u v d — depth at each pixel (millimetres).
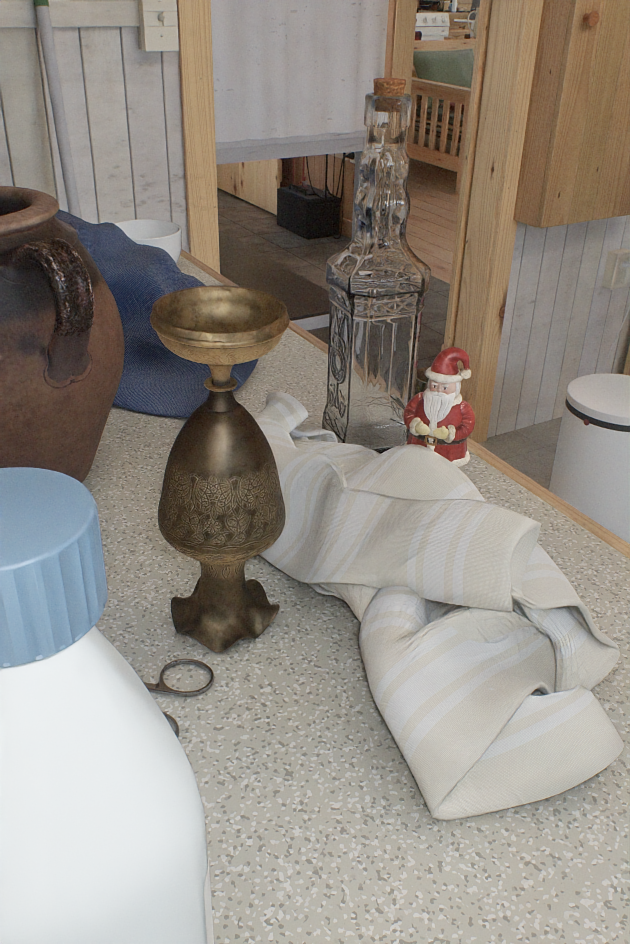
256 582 635
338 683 563
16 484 247
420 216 5206
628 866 453
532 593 526
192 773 277
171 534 539
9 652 227
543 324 2686
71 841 238
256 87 2561
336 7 2585
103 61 1707
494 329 2567
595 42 2134
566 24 2091
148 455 813
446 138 5736
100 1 1642
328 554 607
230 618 589
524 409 2825
